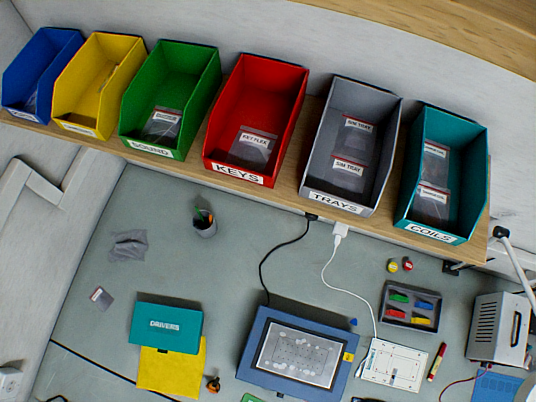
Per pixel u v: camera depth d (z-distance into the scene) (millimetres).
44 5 483
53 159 774
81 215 971
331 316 953
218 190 1101
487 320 833
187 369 907
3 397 696
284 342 850
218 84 523
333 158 477
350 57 425
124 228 1064
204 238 1046
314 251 1023
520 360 730
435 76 395
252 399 872
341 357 835
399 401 853
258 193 468
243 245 1035
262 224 1057
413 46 367
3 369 724
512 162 476
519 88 347
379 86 455
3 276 693
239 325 951
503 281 961
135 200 1097
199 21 448
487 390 839
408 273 988
